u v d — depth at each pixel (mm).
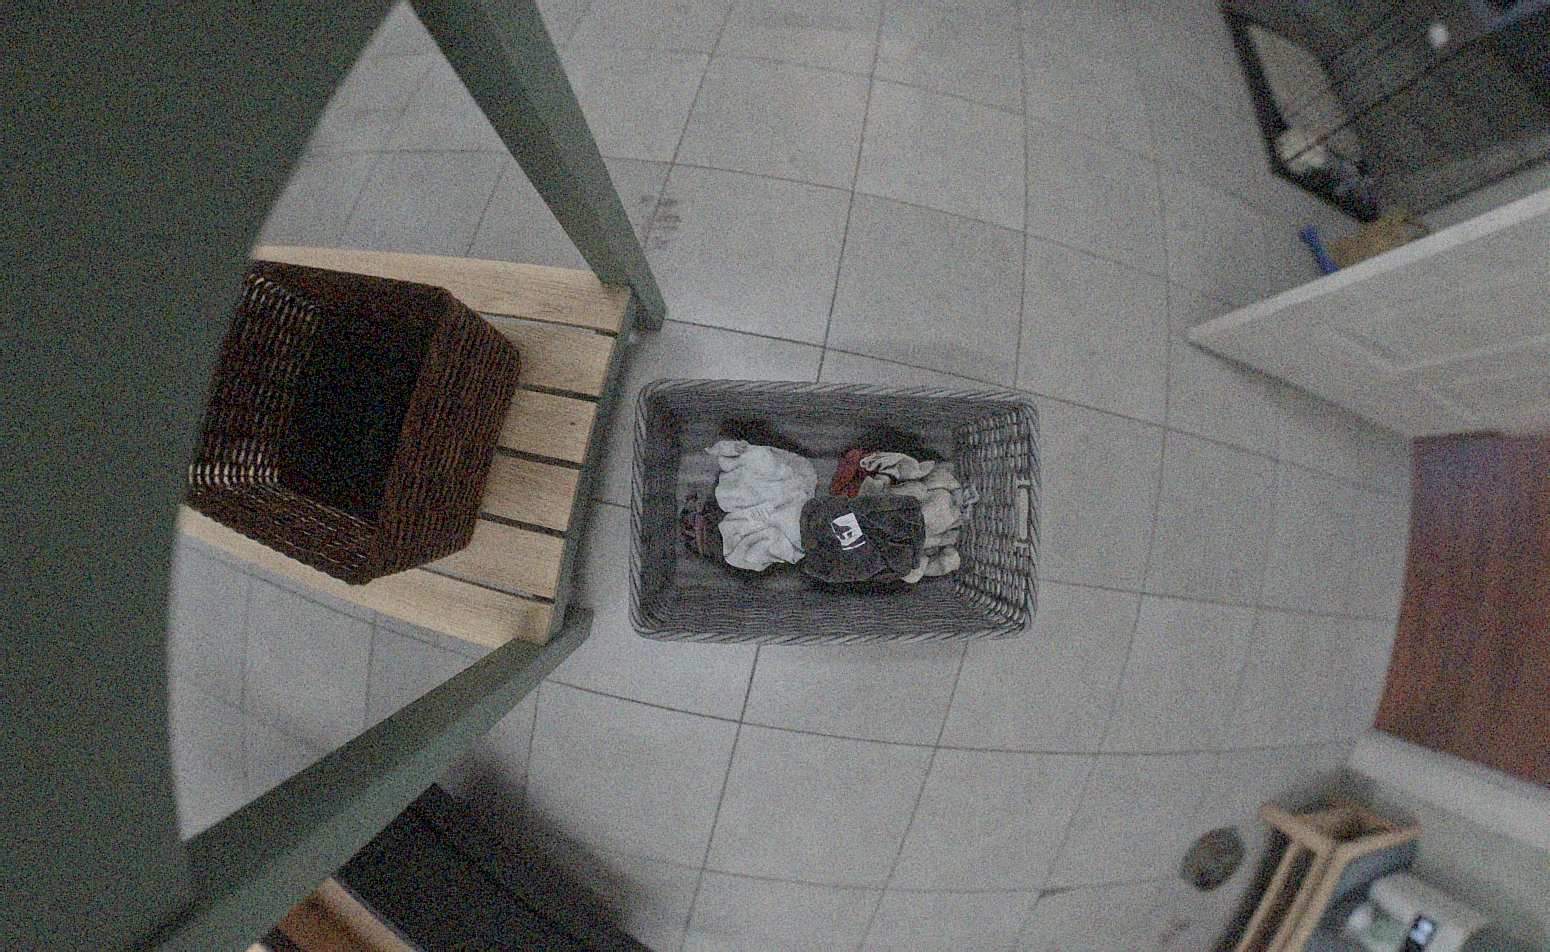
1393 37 726
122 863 99
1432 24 585
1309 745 794
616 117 957
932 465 738
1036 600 598
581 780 820
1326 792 774
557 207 477
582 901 789
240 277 153
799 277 913
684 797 816
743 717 833
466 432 564
